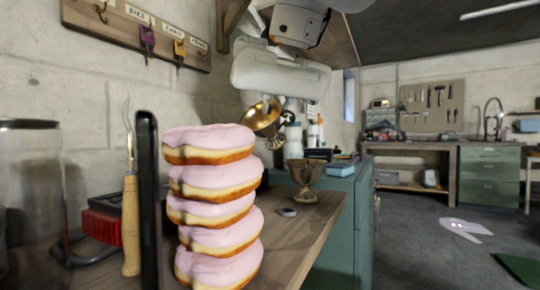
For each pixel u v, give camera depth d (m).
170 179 0.183
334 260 0.666
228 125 0.220
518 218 2.442
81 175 0.328
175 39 0.431
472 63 3.094
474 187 2.689
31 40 0.280
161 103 0.444
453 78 3.207
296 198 0.441
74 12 0.306
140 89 0.405
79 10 0.311
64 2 0.296
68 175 0.314
